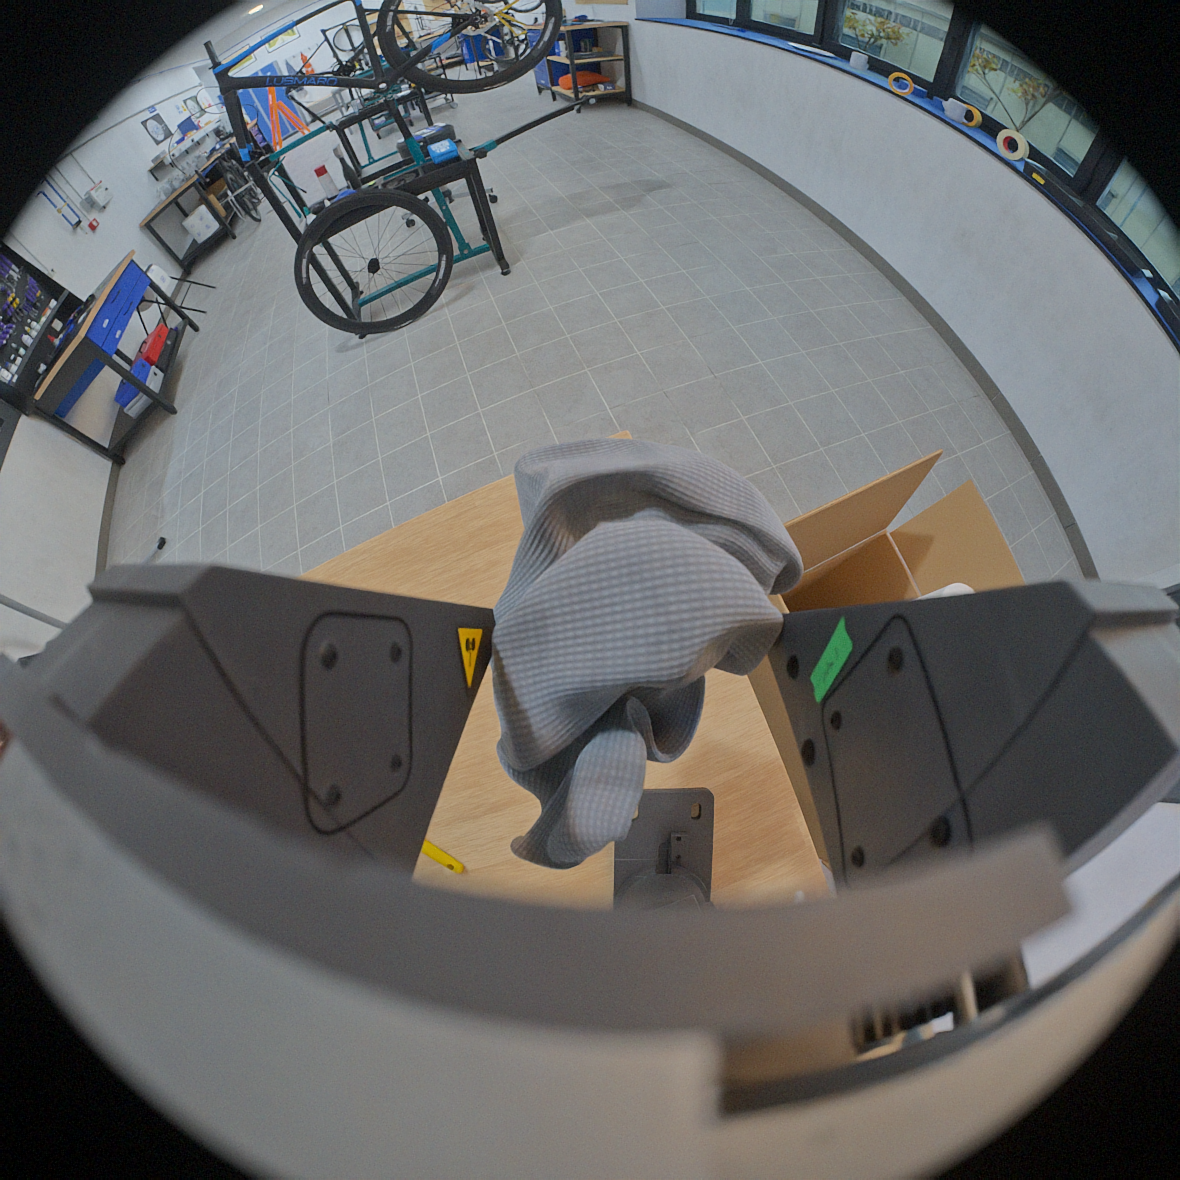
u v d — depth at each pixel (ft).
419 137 4.448
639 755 0.328
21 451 2.922
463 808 1.027
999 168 2.014
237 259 7.388
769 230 5.419
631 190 5.959
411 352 5.182
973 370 4.381
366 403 5.021
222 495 4.964
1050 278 2.391
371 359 5.246
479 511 1.232
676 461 0.339
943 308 4.342
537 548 0.354
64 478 4.096
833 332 4.740
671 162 6.275
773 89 4.030
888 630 0.182
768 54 3.389
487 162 6.883
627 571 0.302
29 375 2.798
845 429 4.352
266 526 4.708
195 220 6.652
